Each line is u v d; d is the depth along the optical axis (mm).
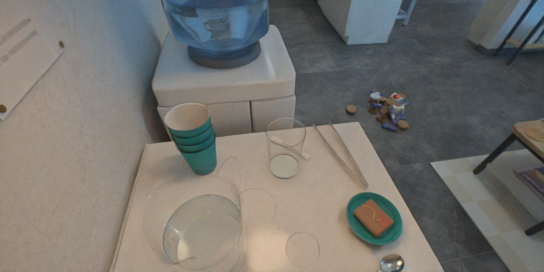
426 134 1849
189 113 428
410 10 3118
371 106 2012
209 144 421
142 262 366
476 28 2940
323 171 494
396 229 404
